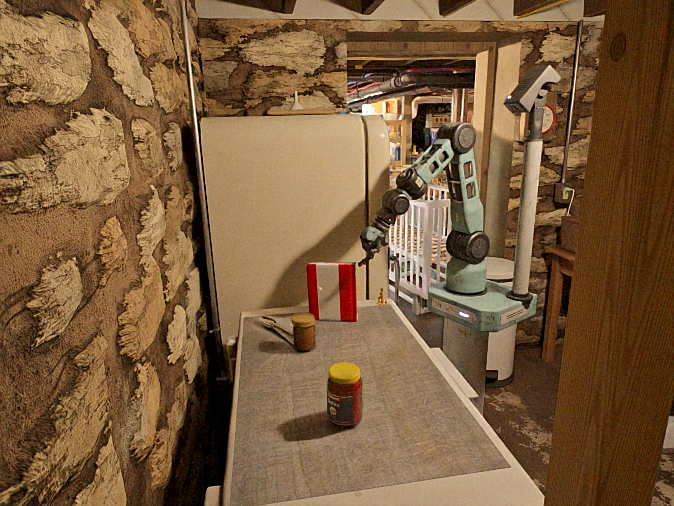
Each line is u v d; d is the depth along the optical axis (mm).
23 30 507
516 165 2681
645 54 439
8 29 479
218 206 1625
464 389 1149
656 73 428
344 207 1702
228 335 1763
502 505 780
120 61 889
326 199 1683
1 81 466
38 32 542
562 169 2733
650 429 541
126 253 852
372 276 1796
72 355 621
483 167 2959
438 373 1194
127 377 842
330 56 2357
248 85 2306
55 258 589
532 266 2856
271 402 1088
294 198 1662
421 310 3647
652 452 552
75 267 620
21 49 500
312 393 1120
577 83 2585
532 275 2899
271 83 2323
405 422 1002
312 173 1649
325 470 869
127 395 834
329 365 1249
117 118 835
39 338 531
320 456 906
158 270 1067
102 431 702
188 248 1513
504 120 2728
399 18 2326
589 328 543
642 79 444
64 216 611
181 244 1379
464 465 872
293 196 1660
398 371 1209
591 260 531
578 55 2484
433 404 1063
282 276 1735
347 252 1752
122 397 801
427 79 3912
